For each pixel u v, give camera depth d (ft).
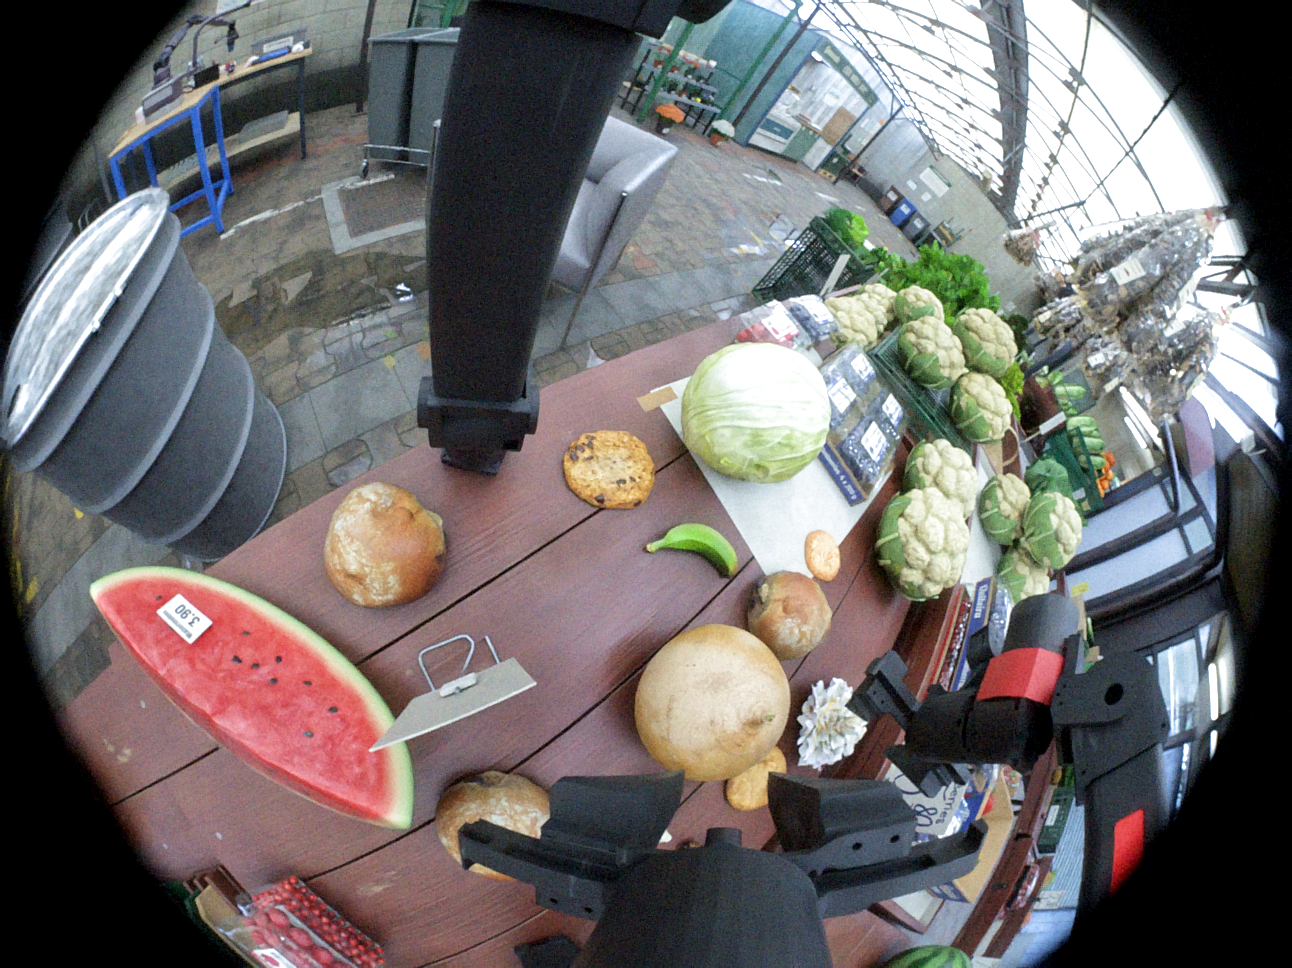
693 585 1.198
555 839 0.261
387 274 4.178
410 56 2.948
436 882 0.494
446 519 0.976
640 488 1.229
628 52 0.213
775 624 1.100
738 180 10.976
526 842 0.262
